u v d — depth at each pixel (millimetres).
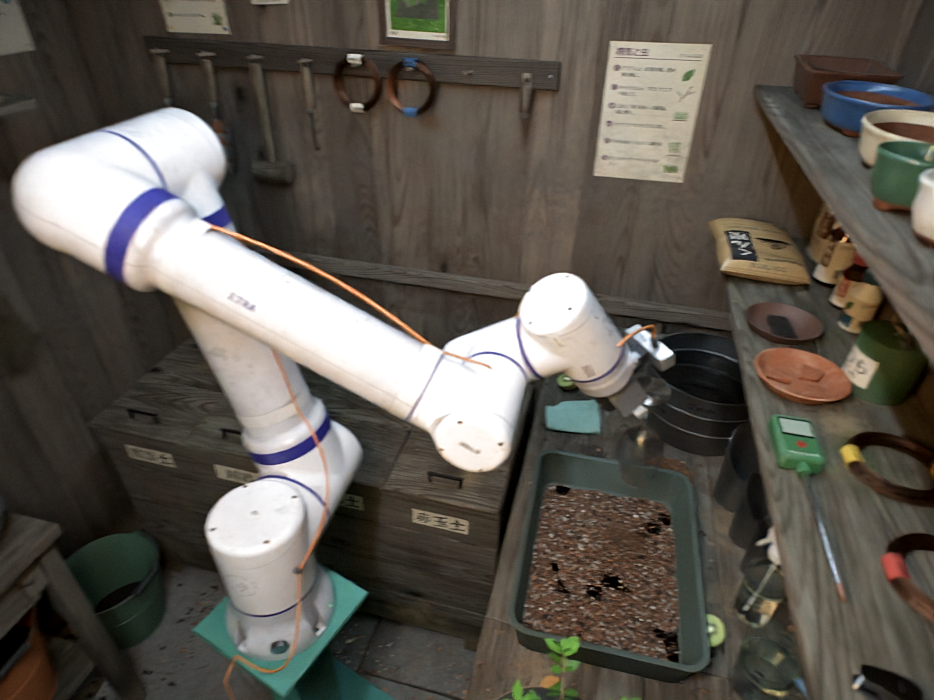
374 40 1415
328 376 737
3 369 1504
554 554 1170
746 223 1343
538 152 1464
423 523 1542
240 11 1458
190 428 1631
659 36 1262
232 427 1638
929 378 903
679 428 1393
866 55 1191
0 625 1220
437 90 1443
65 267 1704
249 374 961
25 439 1669
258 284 705
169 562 2025
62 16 1573
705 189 1412
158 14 1515
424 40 1372
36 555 1248
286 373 1003
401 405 727
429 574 1666
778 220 1409
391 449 1579
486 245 1642
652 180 1431
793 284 1201
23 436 1661
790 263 1193
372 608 1850
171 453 1658
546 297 782
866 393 902
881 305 1087
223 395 1751
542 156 1467
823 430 852
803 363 973
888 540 696
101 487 1972
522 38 1332
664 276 1560
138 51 1585
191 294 709
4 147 1481
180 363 1877
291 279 727
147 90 1643
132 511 2134
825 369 952
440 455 1564
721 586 1125
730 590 1118
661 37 1262
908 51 1152
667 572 1142
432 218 1638
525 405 1738
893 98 976
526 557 1105
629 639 1030
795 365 974
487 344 830
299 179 1677
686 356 1551
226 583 979
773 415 838
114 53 1606
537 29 1314
